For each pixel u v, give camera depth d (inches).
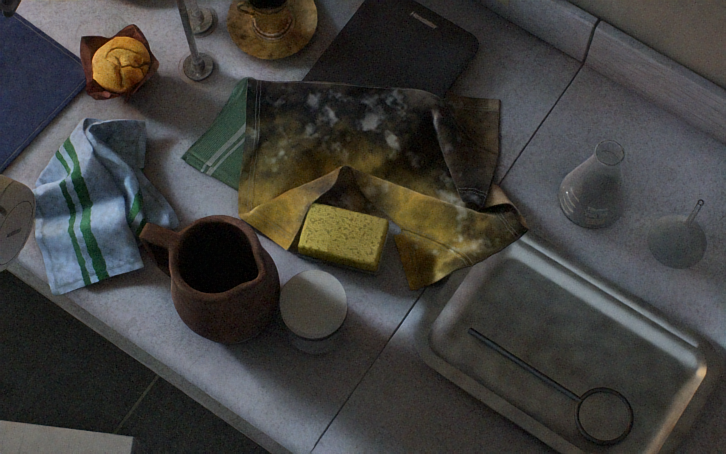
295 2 70.75
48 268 65.42
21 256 65.98
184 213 66.50
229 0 71.06
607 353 63.24
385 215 66.07
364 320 64.24
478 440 61.95
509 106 68.40
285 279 65.09
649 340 63.42
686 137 67.57
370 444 61.97
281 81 68.49
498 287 64.58
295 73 69.34
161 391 99.32
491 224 64.94
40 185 66.85
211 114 68.53
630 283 64.70
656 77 65.91
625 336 63.54
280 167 66.82
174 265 58.28
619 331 63.64
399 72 68.46
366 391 62.92
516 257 65.09
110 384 99.59
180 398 99.10
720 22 60.10
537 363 63.12
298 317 60.24
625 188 66.58
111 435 63.17
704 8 59.96
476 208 66.17
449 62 68.62
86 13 70.91
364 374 63.27
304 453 62.10
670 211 66.07
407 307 64.44
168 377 86.58
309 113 67.57
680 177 66.75
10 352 100.66
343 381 63.12
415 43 69.08
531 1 67.15
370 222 64.61
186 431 98.15
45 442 63.10
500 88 68.80
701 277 64.75
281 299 60.58
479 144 67.47
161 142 67.99
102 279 64.90
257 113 67.89
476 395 61.95
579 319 63.90
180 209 66.58
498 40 69.86
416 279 64.87
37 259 65.75
